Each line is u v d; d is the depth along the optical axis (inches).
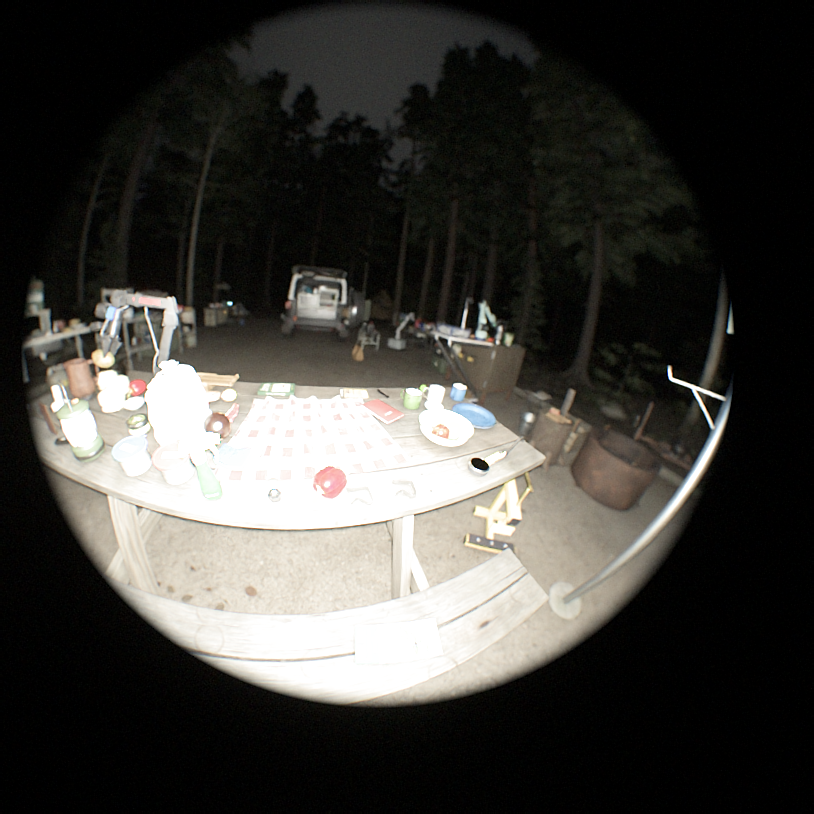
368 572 25.58
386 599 20.45
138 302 18.44
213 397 26.84
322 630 8.83
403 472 21.30
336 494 15.91
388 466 22.09
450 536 34.11
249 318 337.97
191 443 11.04
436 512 41.16
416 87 300.64
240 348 151.66
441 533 35.05
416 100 307.35
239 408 27.78
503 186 270.94
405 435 28.89
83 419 7.83
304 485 17.36
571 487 43.34
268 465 18.61
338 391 40.78
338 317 187.44
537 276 185.04
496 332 105.94
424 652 6.93
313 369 132.32
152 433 16.12
